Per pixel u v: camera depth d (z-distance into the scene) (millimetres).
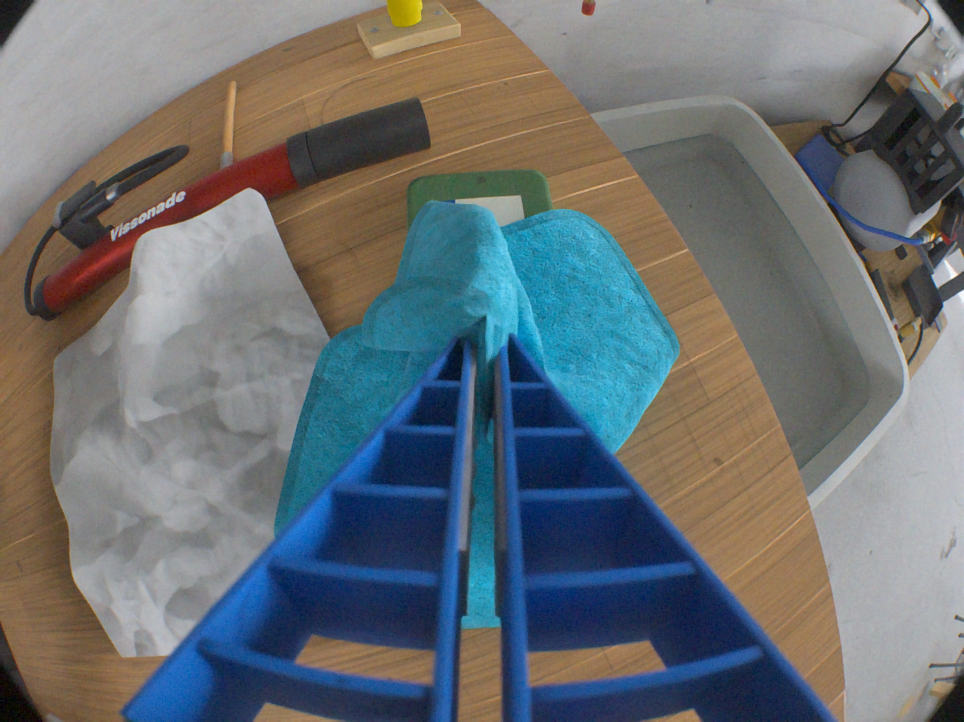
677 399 169
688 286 184
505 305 128
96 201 156
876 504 961
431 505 63
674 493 159
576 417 80
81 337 172
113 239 161
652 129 467
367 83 219
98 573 127
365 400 160
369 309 129
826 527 952
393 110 176
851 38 407
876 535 929
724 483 159
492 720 131
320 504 60
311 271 183
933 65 476
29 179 186
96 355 168
